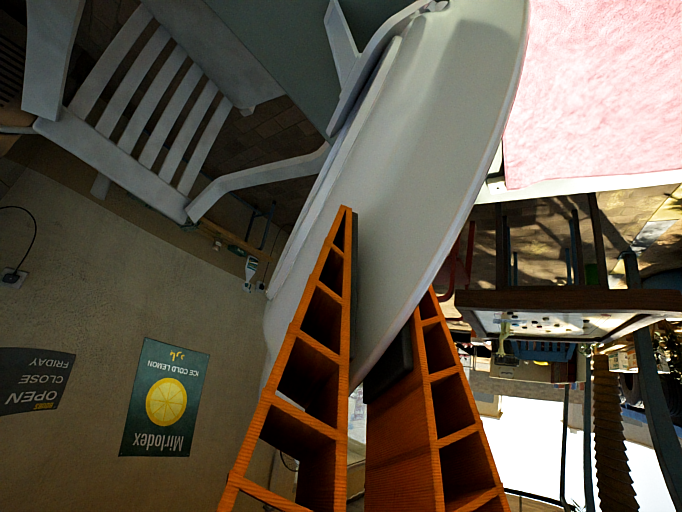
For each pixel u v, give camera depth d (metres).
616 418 3.240
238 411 2.354
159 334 1.835
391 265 0.057
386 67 0.096
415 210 0.057
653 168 0.227
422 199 0.056
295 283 0.090
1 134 0.915
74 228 1.378
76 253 1.384
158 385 1.779
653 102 0.176
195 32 0.574
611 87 0.178
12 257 1.138
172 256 1.965
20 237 1.162
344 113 0.209
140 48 1.119
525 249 2.089
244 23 0.222
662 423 1.298
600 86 0.181
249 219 2.601
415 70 0.078
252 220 2.501
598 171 0.258
